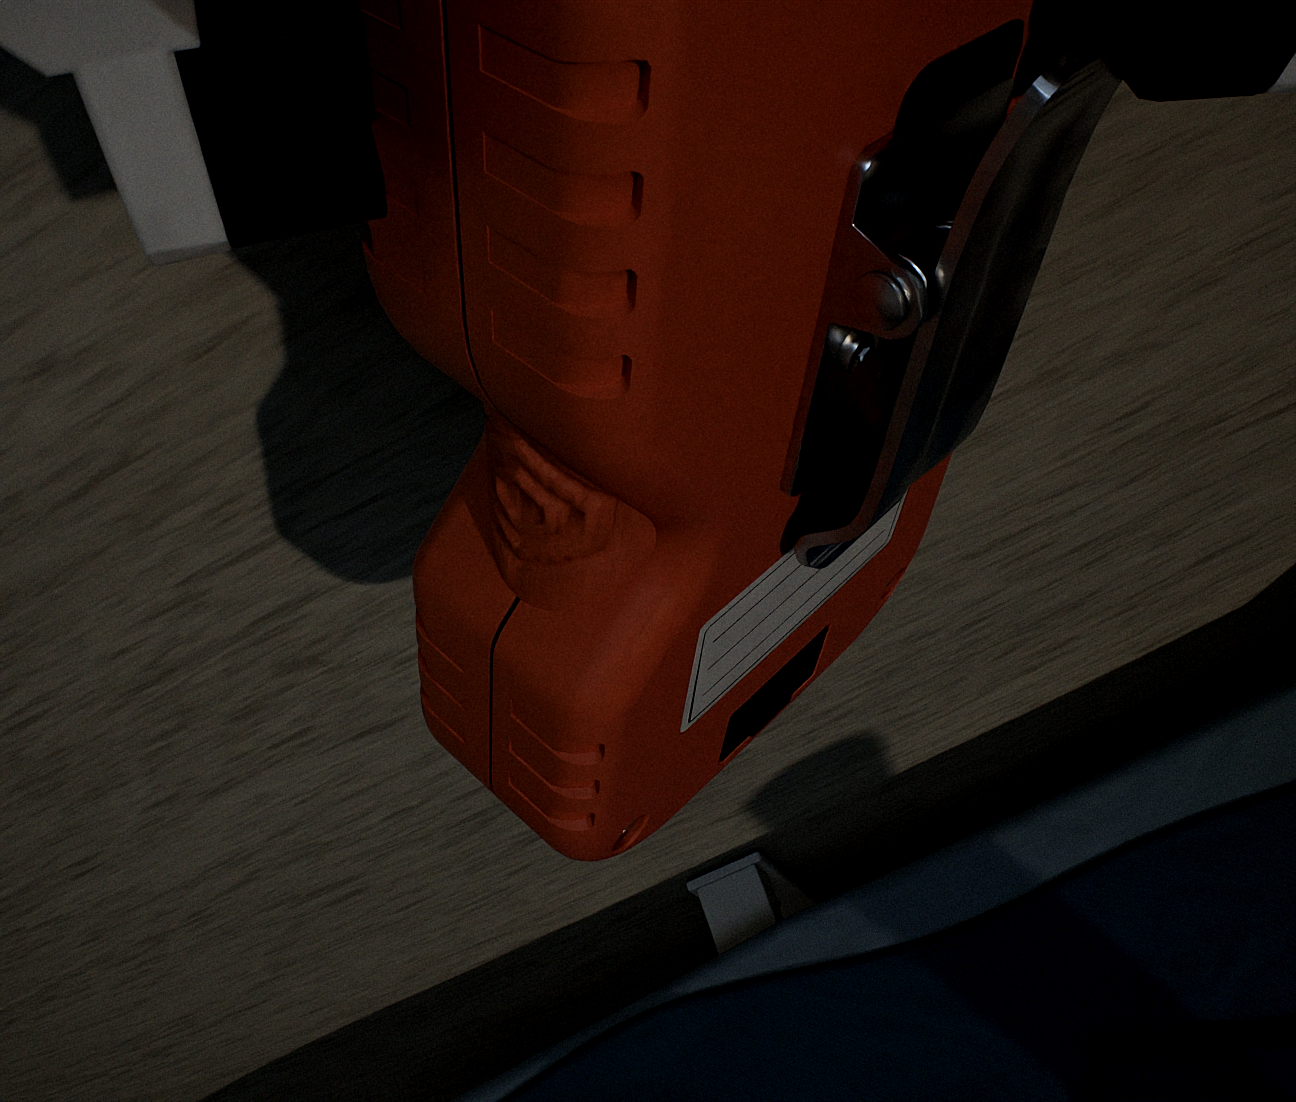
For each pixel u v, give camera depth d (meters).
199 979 0.381
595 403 0.078
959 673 0.358
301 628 0.246
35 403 0.180
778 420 0.097
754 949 0.371
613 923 0.446
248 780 0.289
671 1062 0.362
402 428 0.209
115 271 0.166
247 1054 0.457
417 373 0.200
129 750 0.264
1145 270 0.233
